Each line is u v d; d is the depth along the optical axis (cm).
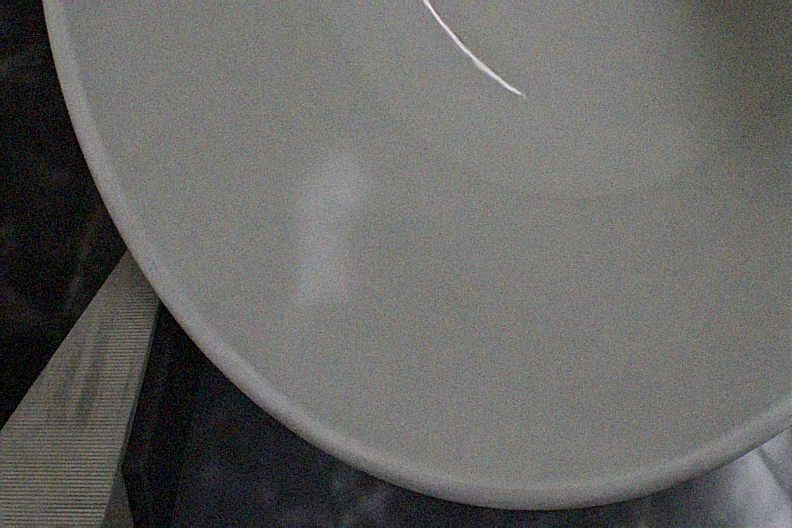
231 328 12.7
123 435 12.4
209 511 35.8
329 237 15.1
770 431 11.7
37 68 38.8
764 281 13.9
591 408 13.3
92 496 11.9
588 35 19.1
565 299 15.6
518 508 12.3
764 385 12.1
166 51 13.9
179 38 14.3
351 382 13.2
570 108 19.2
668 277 15.4
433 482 12.4
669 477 12.0
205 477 35.9
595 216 17.8
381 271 15.2
